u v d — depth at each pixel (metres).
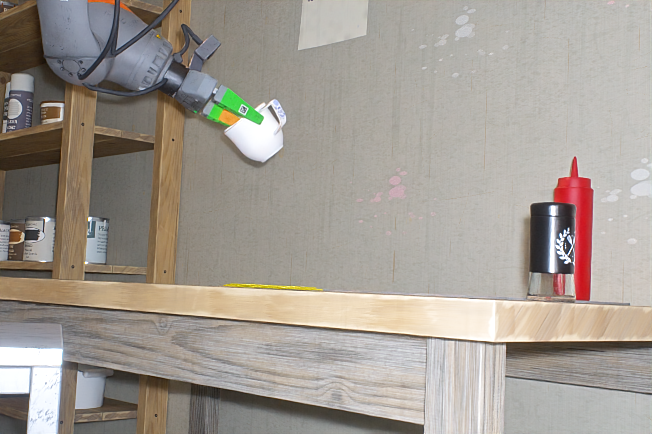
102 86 2.730
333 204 1.955
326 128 1.994
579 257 1.300
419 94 1.806
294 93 2.084
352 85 1.947
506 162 1.638
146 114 2.536
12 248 2.555
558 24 1.586
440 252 1.729
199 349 1.155
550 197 1.565
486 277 1.647
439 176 1.749
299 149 2.053
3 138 2.431
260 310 0.967
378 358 0.932
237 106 1.454
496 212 1.644
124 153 2.585
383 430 1.792
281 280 2.055
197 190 2.325
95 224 2.322
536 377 1.446
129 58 1.425
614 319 0.879
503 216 1.632
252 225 2.150
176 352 1.191
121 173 2.604
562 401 1.512
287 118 2.093
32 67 3.072
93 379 2.304
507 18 1.667
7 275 3.078
